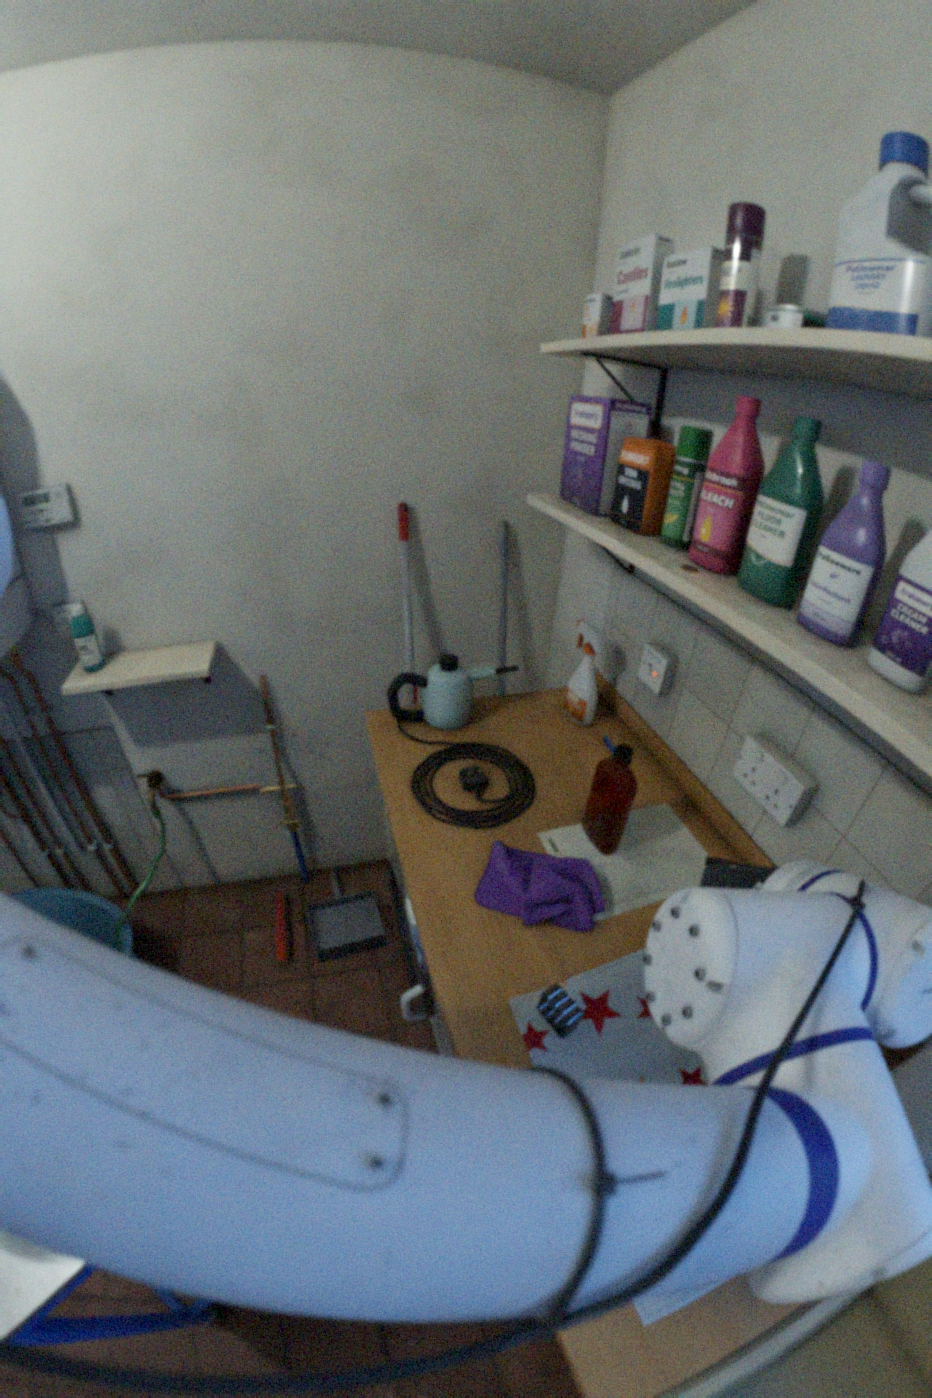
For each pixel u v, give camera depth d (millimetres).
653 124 708
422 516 1312
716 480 678
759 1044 217
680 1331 300
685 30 482
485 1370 622
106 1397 385
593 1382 260
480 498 1333
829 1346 331
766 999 232
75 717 1260
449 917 779
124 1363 469
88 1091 72
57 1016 80
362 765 1693
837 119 384
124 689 1276
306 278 904
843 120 377
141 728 1355
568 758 1140
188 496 1085
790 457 559
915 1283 329
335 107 682
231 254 819
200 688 1359
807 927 261
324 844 1834
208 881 1756
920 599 425
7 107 405
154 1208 65
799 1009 219
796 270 574
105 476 983
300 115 673
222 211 755
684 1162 122
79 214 635
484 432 1236
